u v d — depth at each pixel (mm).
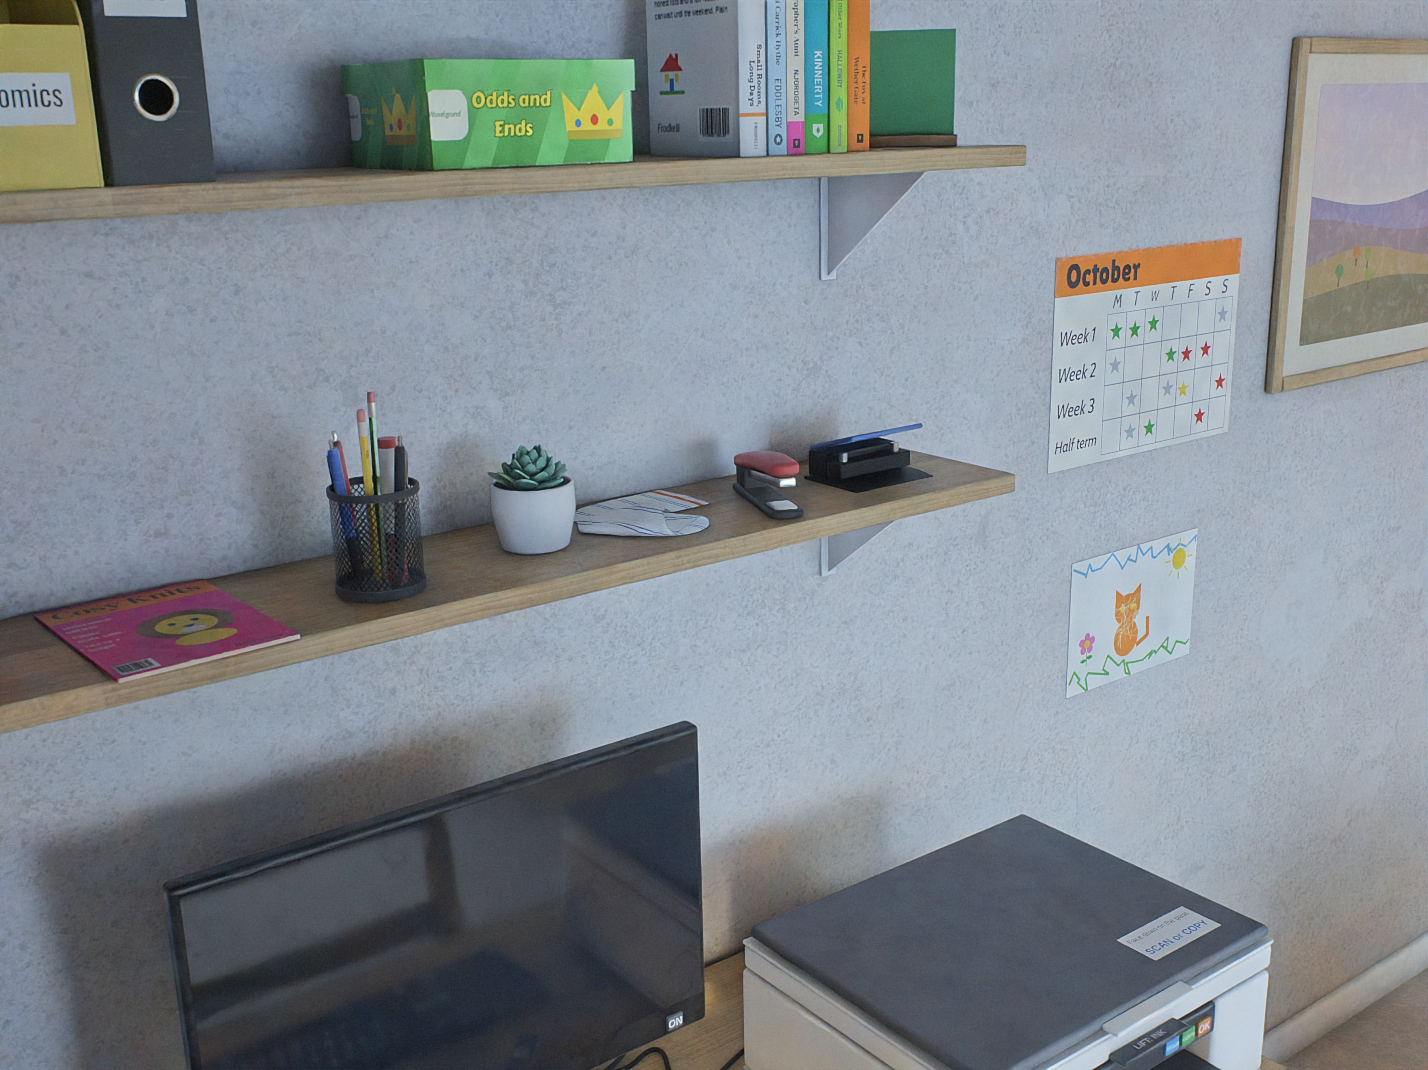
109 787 1402
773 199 1727
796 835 1966
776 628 1869
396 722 1572
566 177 1310
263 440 1422
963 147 1600
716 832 1879
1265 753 2629
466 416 1547
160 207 1110
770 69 1442
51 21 1115
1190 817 2527
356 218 1432
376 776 1571
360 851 1329
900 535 1967
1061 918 1617
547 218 1556
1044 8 1926
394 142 1305
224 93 1335
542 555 1467
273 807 1507
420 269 1482
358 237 1437
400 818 1350
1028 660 2181
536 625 1652
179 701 1425
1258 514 2462
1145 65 2066
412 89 1254
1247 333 2339
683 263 1670
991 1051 1393
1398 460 2696
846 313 1831
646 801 1516
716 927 1913
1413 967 3134
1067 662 2237
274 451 1431
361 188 1200
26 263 1266
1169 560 2337
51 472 1313
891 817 2071
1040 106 1959
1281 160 2299
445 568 1432
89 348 1311
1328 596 2648
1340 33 2323
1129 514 2253
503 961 1449
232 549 1426
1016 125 1940
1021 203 1975
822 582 1900
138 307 1328
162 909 1458
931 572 2018
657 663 1766
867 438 1687
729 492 1691
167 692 1190
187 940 1247
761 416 1784
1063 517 2161
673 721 1799
